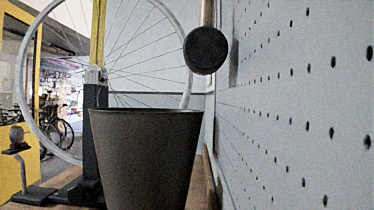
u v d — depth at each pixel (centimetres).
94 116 60.7
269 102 19.7
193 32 34.8
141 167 58.3
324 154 10.6
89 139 88.1
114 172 59.4
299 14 13.5
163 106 194.5
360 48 8.0
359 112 8.1
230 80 43.0
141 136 57.7
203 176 120.2
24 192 78.8
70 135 835.0
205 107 193.0
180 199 63.2
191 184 108.5
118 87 195.0
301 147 13.2
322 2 10.7
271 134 18.9
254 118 24.8
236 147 35.0
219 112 61.5
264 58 21.3
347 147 8.8
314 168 11.5
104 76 97.5
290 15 14.9
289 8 15.1
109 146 59.2
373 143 7.2
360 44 8.0
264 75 21.3
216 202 70.3
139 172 58.4
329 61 10.3
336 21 9.6
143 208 59.1
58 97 897.8
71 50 766.6
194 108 194.0
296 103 14.2
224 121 50.5
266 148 20.1
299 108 13.7
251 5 26.3
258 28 23.4
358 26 8.0
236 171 34.1
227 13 47.8
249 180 25.8
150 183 58.8
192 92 193.7
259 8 22.8
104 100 100.3
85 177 88.5
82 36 467.8
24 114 94.4
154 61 193.8
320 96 11.2
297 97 14.0
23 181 78.7
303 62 13.2
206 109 174.9
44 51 656.7
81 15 440.7
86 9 460.0
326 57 10.6
